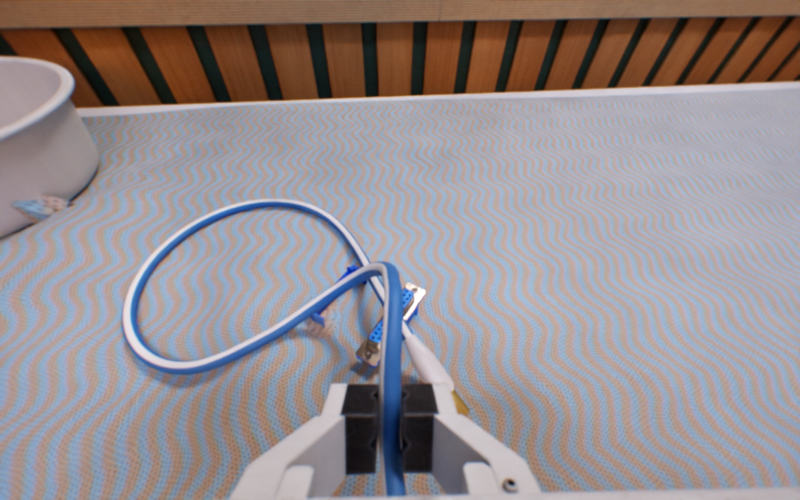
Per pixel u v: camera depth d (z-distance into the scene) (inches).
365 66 18.28
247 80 17.38
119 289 7.77
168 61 16.05
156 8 13.65
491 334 7.30
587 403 6.36
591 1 16.83
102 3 13.20
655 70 22.17
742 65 22.96
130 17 13.69
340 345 6.87
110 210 8.98
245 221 9.48
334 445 3.08
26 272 7.44
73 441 5.65
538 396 6.42
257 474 2.43
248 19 14.54
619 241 9.44
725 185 11.53
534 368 6.80
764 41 21.88
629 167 12.12
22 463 5.42
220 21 14.39
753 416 6.30
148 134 12.59
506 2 16.08
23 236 7.95
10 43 14.39
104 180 10.55
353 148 12.39
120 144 12.05
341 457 3.20
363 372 6.43
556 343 7.20
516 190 10.94
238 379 6.05
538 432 5.98
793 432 6.13
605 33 19.35
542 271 8.59
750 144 13.61
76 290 7.61
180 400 6.10
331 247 8.92
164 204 9.76
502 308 7.77
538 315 7.67
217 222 9.43
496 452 2.70
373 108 14.74
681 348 7.22
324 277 8.21
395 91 19.41
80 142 9.86
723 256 9.17
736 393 6.59
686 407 6.36
